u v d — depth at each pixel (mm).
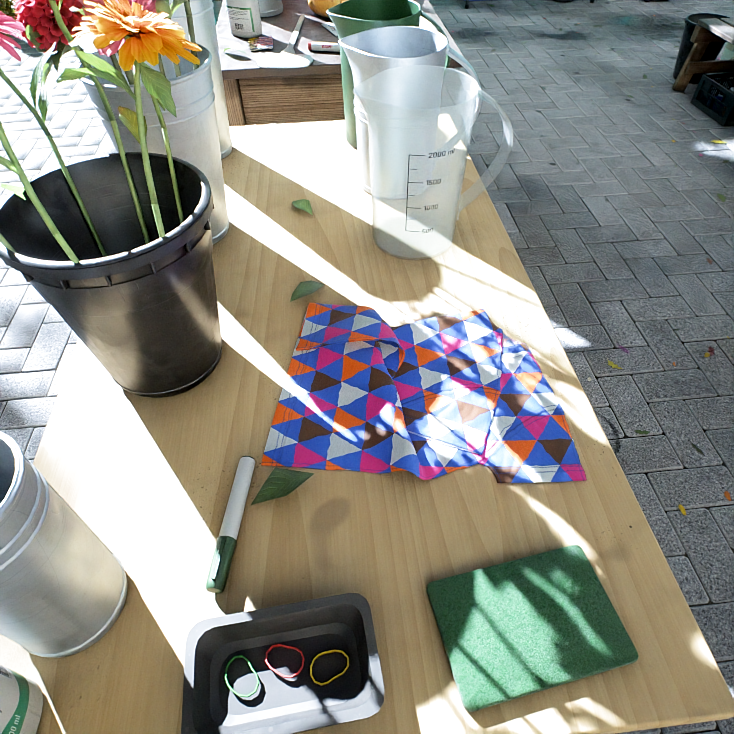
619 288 1879
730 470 1389
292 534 509
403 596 469
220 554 475
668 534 1272
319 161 1000
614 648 431
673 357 1655
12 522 324
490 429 584
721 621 1142
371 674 407
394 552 496
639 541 500
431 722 407
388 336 648
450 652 431
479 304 726
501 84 3127
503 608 453
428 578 480
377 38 834
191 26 688
